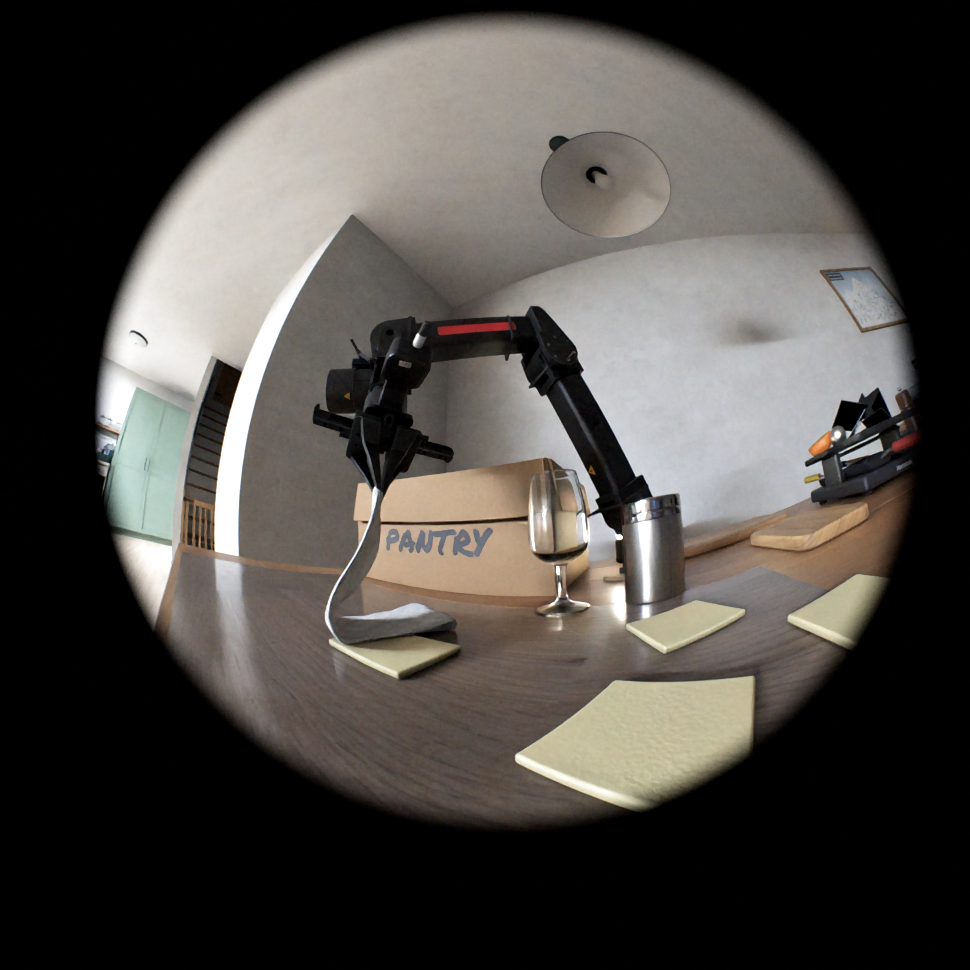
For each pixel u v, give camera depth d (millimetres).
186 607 61
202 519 1652
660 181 544
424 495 467
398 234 1383
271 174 643
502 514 399
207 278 1012
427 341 397
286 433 781
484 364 1741
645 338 1337
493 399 1628
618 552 592
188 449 1440
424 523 460
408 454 311
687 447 1093
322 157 707
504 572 381
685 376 1185
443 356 433
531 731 56
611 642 143
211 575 140
